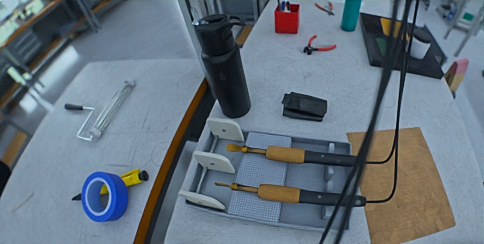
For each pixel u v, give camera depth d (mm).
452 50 2164
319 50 692
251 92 580
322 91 585
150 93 583
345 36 767
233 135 459
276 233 370
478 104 1616
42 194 355
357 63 666
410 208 391
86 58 2091
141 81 619
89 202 324
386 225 374
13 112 1524
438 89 611
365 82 612
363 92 587
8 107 1500
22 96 1717
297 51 696
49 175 392
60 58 2213
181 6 401
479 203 384
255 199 377
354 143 486
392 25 105
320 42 733
